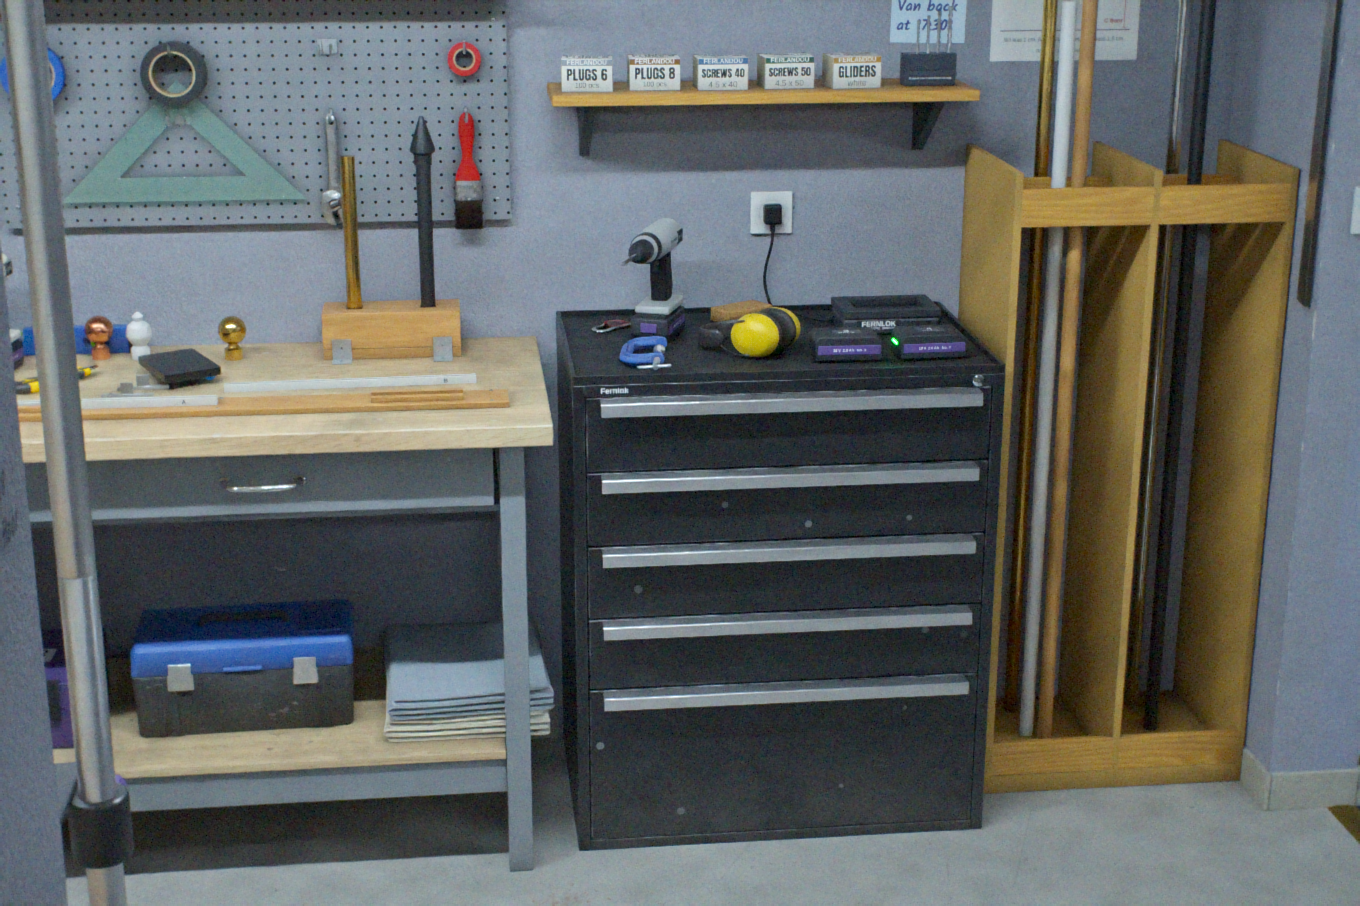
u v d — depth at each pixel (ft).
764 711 12.090
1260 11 12.474
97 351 12.253
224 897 11.702
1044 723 13.035
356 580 13.269
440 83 12.276
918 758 12.311
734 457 11.575
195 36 12.022
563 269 12.799
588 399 11.366
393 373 11.999
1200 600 13.630
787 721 12.129
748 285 12.976
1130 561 12.585
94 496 10.980
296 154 12.303
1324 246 11.689
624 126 12.568
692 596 11.807
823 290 13.046
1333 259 11.720
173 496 11.033
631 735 12.033
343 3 12.065
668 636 11.745
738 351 12.006
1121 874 11.983
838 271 13.019
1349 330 11.868
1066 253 13.166
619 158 12.626
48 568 12.994
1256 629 12.849
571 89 11.957
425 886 11.824
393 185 12.430
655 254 11.916
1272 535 12.546
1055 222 11.855
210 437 10.769
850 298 12.645
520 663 11.586
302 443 10.839
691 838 12.292
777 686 12.005
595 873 11.974
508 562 11.389
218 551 13.095
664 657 11.904
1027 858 12.163
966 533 11.900
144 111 12.119
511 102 12.440
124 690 12.565
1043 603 13.918
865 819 12.396
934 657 12.115
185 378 11.632
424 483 11.181
